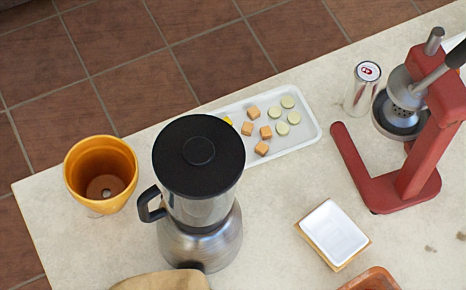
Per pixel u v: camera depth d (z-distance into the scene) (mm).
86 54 2818
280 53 2840
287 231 1545
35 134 2666
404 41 1760
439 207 1576
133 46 2839
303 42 2865
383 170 1611
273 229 1547
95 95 2741
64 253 1514
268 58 2830
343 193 1586
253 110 1640
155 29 2875
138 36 2859
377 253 1529
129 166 1510
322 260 1520
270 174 1601
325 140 1640
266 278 1501
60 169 1596
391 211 1550
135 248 1522
